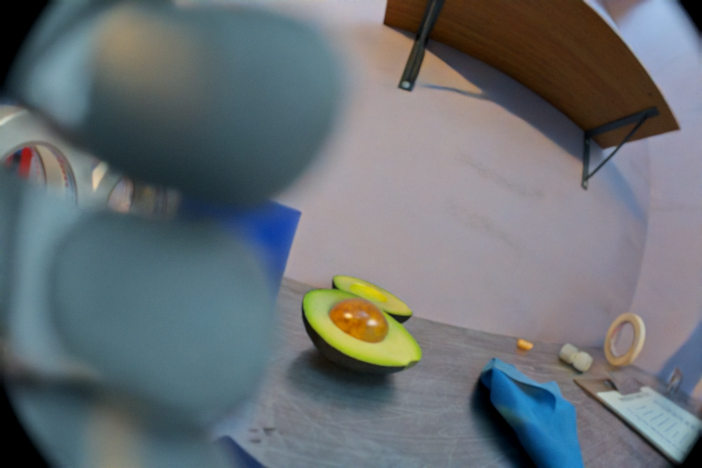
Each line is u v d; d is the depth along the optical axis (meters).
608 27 0.105
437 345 0.241
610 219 0.363
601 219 0.361
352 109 0.331
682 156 0.215
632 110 0.195
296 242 0.338
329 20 0.319
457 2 0.220
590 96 0.249
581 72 0.217
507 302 0.357
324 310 0.163
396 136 0.336
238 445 0.061
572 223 0.357
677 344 0.165
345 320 0.150
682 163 0.219
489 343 0.283
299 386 0.118
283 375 0.123
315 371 0.139
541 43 0.218
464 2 0.214
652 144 0.344
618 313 0.382
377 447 0.085
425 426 0.107
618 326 0.274
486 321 0.357
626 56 0.120
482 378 0.164
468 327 0.356
